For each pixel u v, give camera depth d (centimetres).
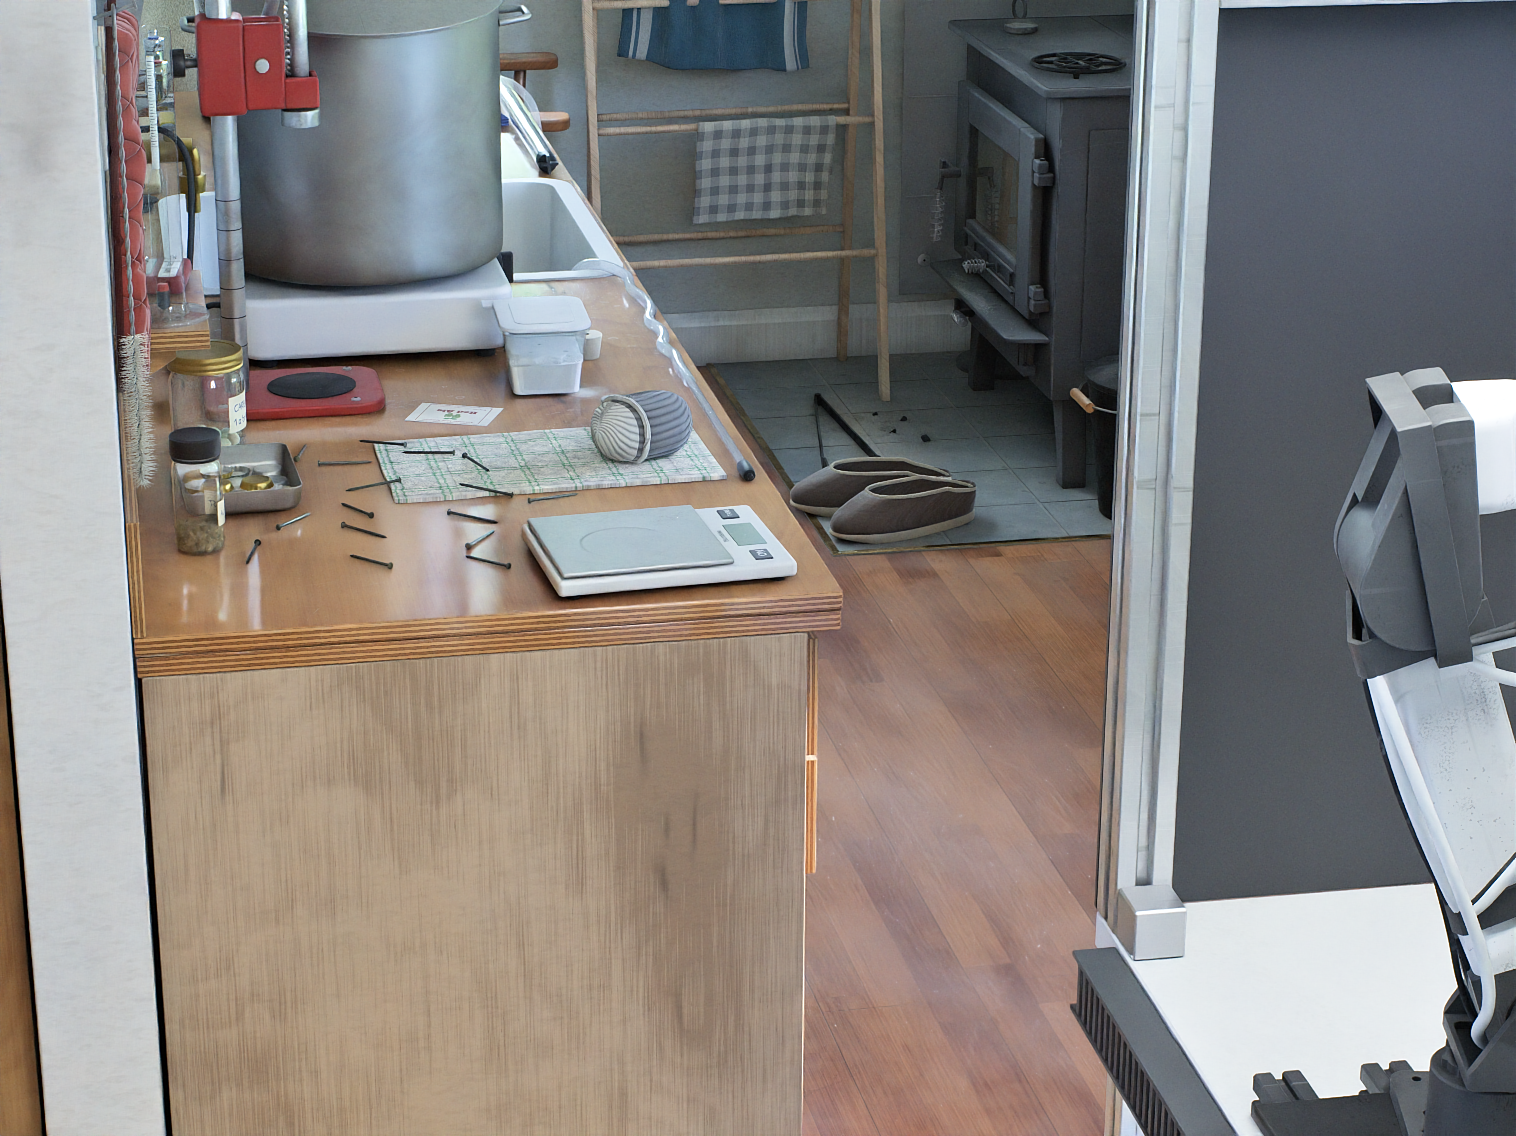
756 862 282.4
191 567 280.2
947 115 634.0
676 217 632.9
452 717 272.1
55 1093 273.9
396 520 292.1
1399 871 223.6
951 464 582.7
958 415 610.7
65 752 263.7
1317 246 206.6
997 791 447.5
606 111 622.9
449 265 337.4
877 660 493.7
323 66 326.3
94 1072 274.0
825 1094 367.4
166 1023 276.4
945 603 517.1
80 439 255.1
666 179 629.9
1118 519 209.6
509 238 417.7
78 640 260.7
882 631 505.2
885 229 612.4
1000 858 427.0
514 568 280.3
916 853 428.4
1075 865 425.0
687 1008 286.0
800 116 630.9
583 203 405.4
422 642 269.4
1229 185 204.1
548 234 416.2
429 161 332.3
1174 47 196.2
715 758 278.2
